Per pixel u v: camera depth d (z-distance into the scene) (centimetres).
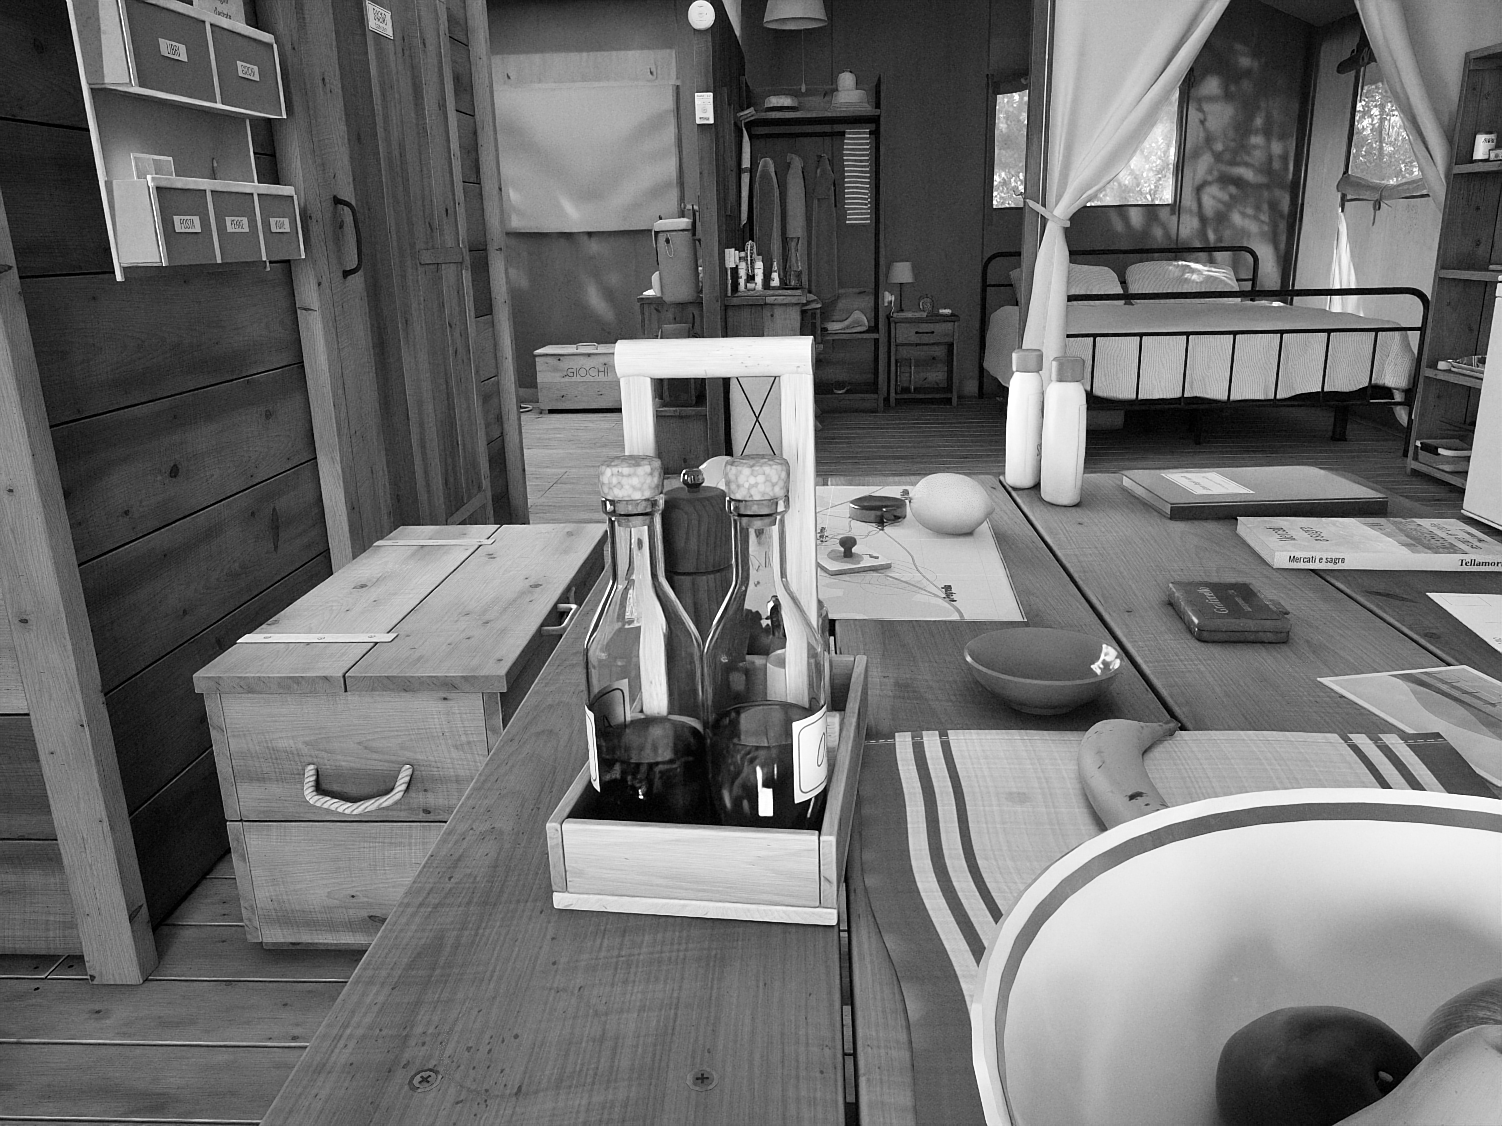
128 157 163.1
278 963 170.9
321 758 159.8
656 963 45.4
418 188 286.4
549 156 694.1
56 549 148.7
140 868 174.8
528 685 171.2
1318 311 575.8
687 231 480.3
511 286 719.9
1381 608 84.4
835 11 665.0
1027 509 116.6
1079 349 507.9
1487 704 67.2
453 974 45.1
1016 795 57.9
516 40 678.9
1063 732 64.8
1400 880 38.6
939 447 558.3
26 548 147.5
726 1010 42.6
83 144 162.7
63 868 167.3
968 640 80.0
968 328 713.4
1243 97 667.6
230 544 202.5
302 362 233.3
